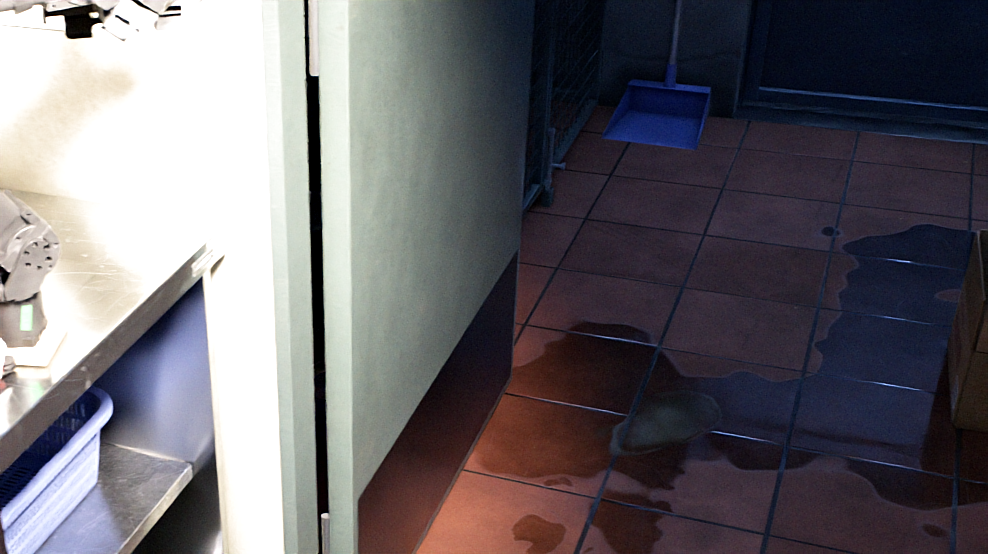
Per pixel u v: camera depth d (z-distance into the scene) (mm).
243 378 1887
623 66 4218
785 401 2840
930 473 2607
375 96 1831
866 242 3419
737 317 3142
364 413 2043
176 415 1920
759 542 2462
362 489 2105
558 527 2531
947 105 3959
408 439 2287
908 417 2766
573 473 2671
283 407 1876
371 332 2003
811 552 2431
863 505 2535
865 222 3512
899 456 2656
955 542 2433
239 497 2001
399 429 2231
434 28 2011
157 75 1705
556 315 3199
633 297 3250
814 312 3142
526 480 2660
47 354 1459
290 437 1897
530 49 2567
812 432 2741
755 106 4227
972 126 3995
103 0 1329
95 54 1729
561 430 2798
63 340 1505
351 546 2116
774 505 2552
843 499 2553
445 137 2165
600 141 4061
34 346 1465
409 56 1930
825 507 2536
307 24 3314
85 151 1811
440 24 2034
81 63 1745
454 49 2122
